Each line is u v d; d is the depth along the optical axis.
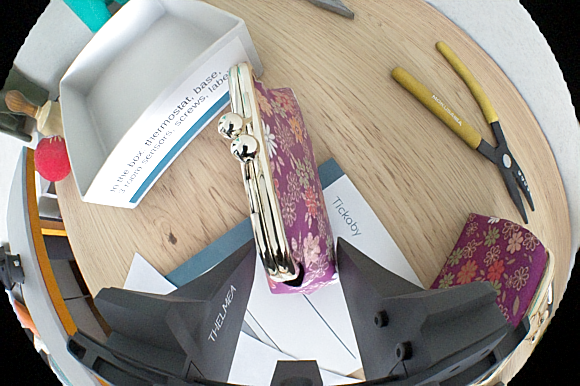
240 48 0.136
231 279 0.085
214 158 0.172
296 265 0.077
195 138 0.177
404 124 0.156
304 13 0.185
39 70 0.317
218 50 0.125
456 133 0.146
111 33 0.179
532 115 0.134
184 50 0.194
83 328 0.675
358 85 0.166
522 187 0.123
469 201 0.140
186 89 0.131
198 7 0.141
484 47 0.160
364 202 0.150
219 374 0.067
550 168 0.122
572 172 0.086
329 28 0.178
